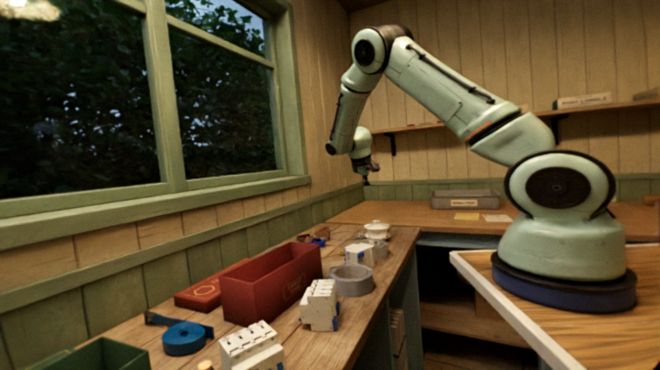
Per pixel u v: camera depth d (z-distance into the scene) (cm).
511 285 41.2
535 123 40.2
